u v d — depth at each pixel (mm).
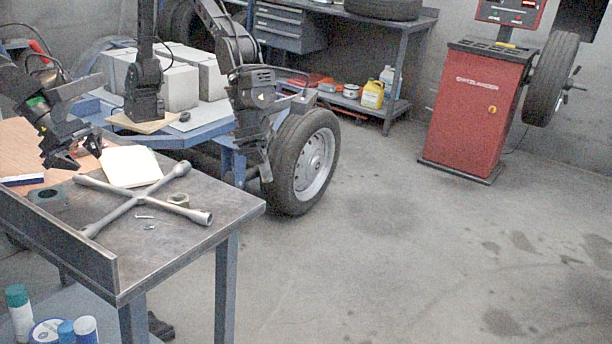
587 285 2279
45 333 1356
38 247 875
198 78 2287
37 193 965
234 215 1026
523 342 1891
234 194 1107
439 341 1846
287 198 2308
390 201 2812
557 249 2538
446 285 2161
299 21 3805
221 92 2471
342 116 4069
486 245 2497
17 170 1095
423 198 2891
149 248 893
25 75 867
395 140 3702
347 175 3060
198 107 2341
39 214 822
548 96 2698
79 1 4042
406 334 1860
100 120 2066
